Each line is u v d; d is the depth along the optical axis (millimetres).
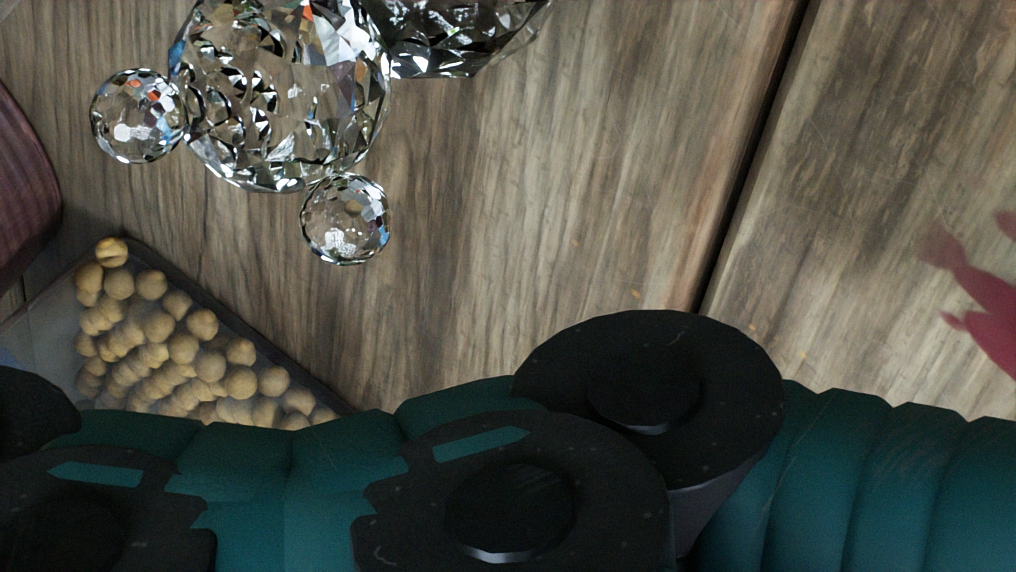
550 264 514
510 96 476
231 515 132
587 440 134
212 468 135
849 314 453
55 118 627
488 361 565
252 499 133
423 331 576
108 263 643
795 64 412
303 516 131
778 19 407
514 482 131
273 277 610
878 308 446
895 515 130
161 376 660
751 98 428
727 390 138
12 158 636
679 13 421
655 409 136
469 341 564
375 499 132
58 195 658
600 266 501
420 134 510
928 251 423
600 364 140
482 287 541
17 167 638
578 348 142
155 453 137
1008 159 392
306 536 131
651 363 139
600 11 436
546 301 526
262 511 132
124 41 570
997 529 129
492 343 557
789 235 448
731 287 473
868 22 390
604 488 131
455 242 534
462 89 486
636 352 141
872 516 131
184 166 597
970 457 132
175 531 131
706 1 414
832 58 403
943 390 451
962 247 416
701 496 132
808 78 411
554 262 512
